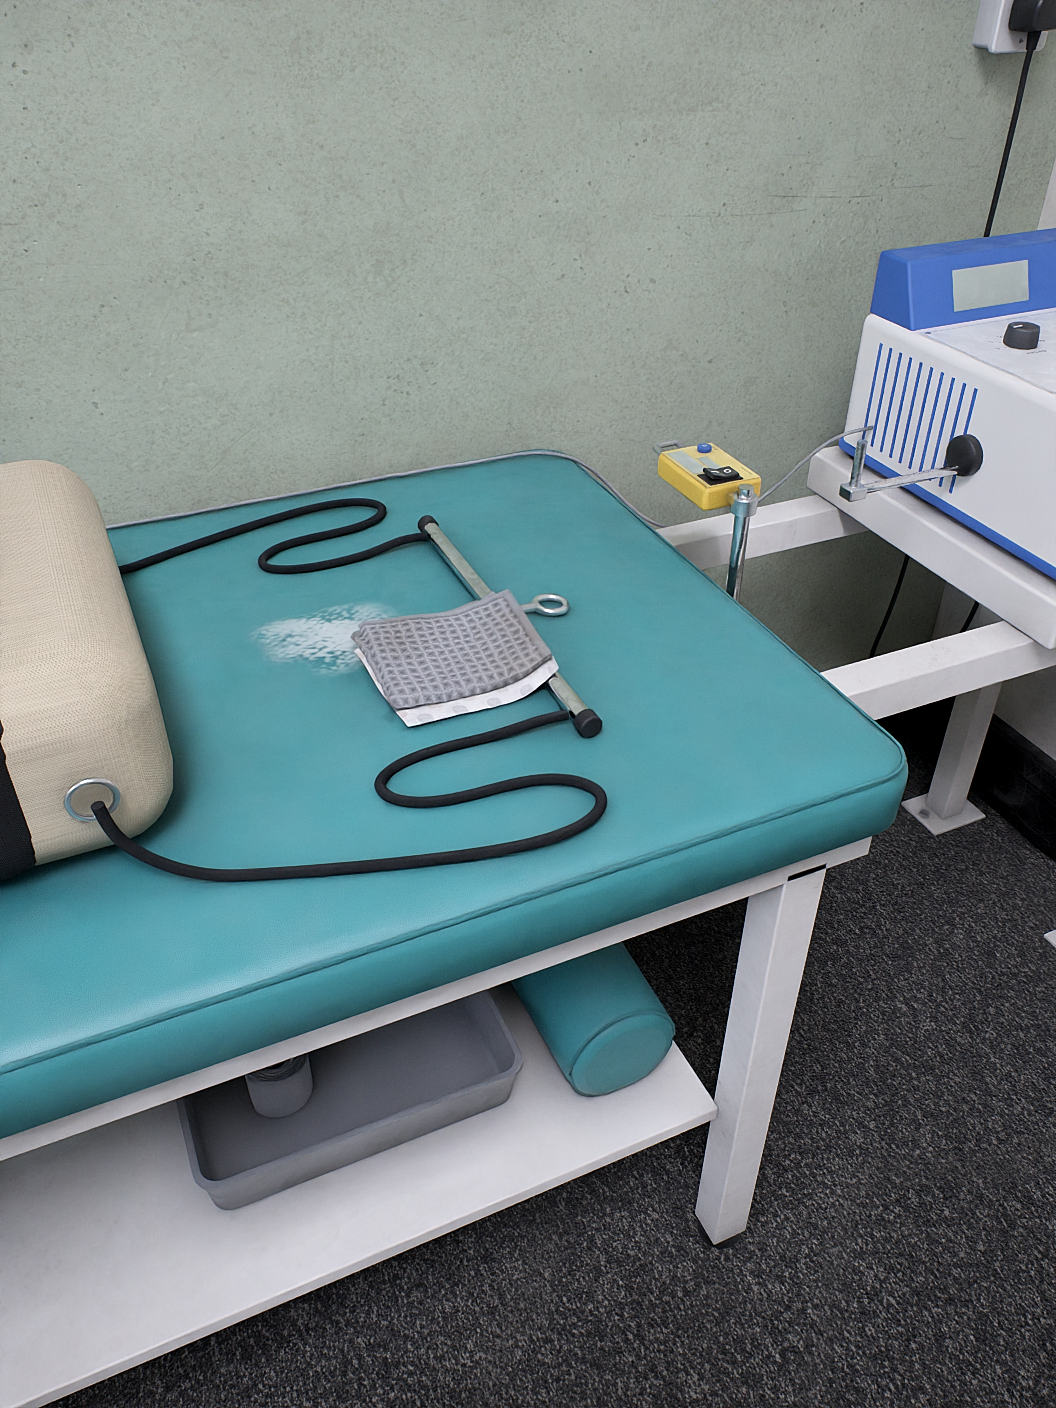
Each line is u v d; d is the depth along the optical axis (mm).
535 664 870
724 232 1264
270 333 1116
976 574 1093
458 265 1157
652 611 981
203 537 1067
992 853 1676
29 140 945
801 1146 1287
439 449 1264
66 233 994
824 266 1345
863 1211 1224
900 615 1759
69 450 1097
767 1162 1270
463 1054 1124
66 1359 895
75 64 929
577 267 1213
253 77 988
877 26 1205
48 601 698
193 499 1176
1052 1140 1294
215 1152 1036
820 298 1368
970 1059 1382
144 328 1064
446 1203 1001
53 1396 882
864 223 1335
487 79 1070
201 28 952
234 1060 710
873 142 1280
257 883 711
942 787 1707
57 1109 642
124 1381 1083
